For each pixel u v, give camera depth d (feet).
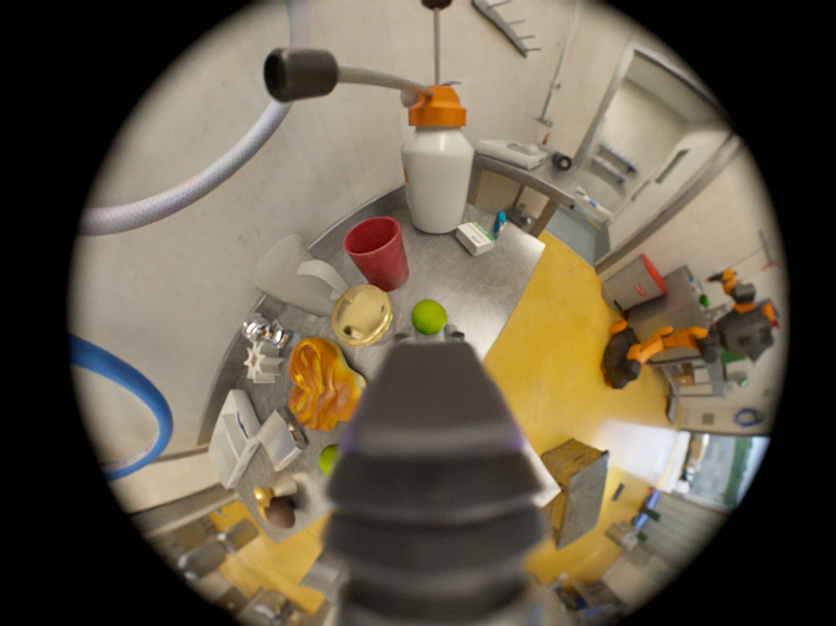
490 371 3.048
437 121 0.331
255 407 0.555
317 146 0.427
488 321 0.737
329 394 0.493
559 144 1.854
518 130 1.426
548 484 0.671
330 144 0.468
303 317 0.777
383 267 0.610
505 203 4.046
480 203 2.671
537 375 2.935
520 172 0.913
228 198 0.246
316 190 0.638
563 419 2.462
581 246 4.517
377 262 0.569
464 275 0.836
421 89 0.187
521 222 3.602
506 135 1.393
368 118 0.459
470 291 0.799
